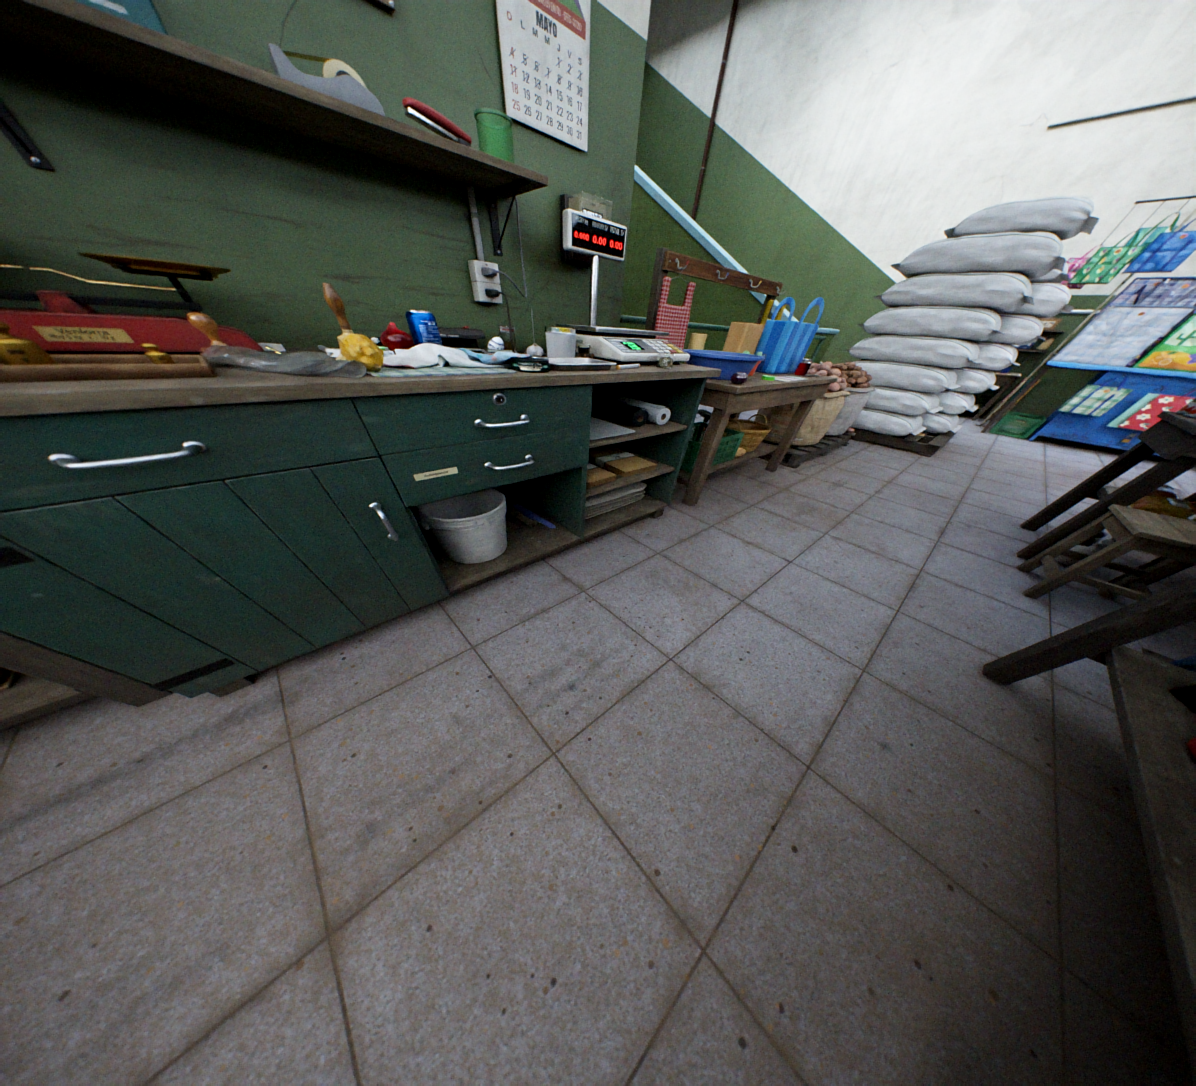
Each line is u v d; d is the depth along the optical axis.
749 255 6.010
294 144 0.681
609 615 1.079
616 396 1.492
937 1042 0.454
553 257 1.110
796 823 0.649
